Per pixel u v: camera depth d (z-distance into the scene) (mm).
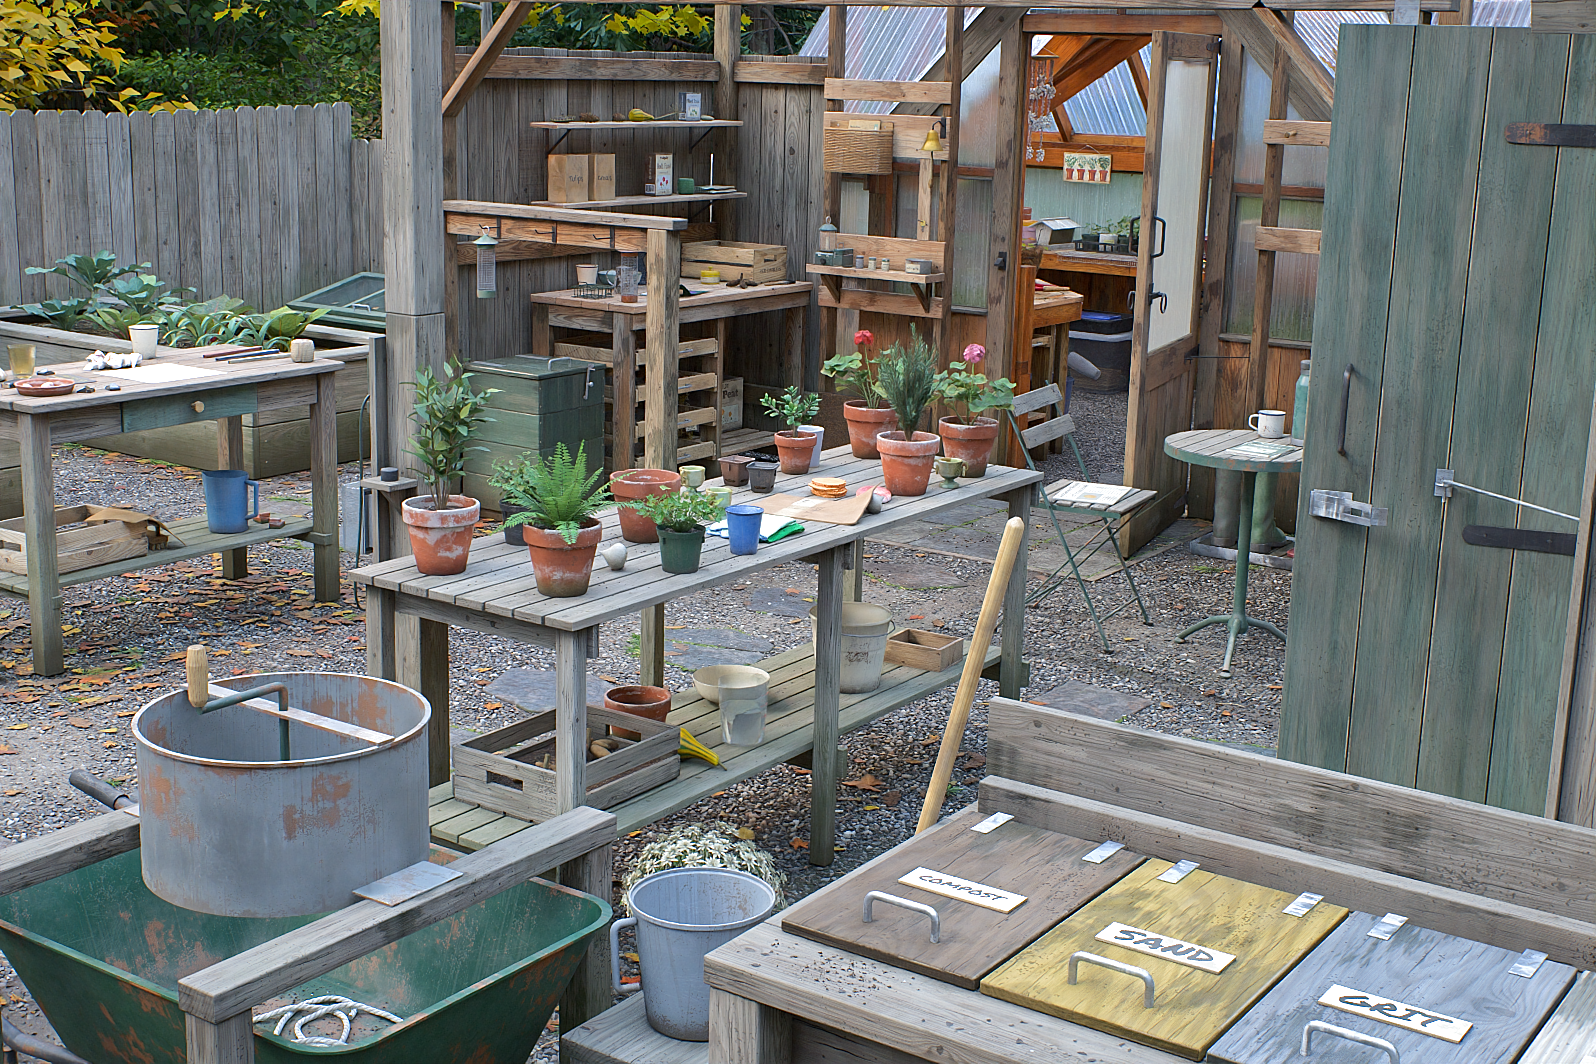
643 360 8237
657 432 7411
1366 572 3766
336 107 12027
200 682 2768
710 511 4177
